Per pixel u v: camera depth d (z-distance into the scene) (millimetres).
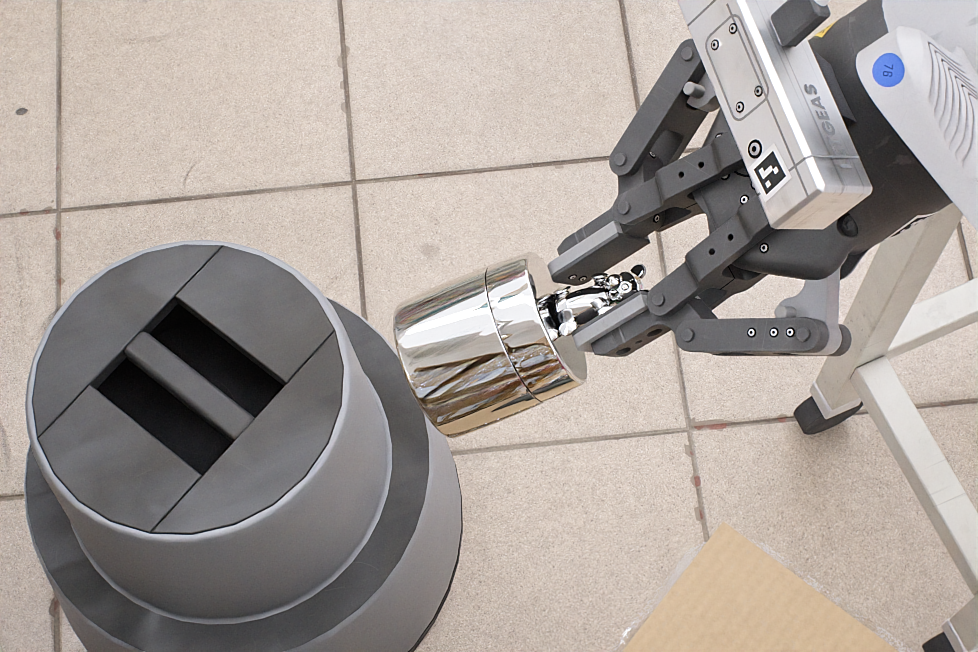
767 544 1660
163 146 1851
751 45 508
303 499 1282
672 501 1679
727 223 584
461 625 1631
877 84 483
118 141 1855
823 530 1665
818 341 563
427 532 1495
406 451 1492
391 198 1822
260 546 1300
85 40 1909
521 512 1676
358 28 1911
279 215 1815
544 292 641
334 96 1875
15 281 1787
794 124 496
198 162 1843
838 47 543
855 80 534
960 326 1552
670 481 1687
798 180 495
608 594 1641
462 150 1845
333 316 1332
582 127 1855
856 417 1713
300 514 1297
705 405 1720
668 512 1674
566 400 1724
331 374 1308
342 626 1434
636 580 1647
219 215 1816
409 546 1461
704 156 593
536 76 1882
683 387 1730
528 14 1916
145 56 1899
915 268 1324
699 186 597
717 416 1715
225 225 1811
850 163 501
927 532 1663
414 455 1491
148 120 1865
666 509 1676
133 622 1433
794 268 573
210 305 1334
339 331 1326
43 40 1910
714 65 522
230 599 1386
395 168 1837
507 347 623
